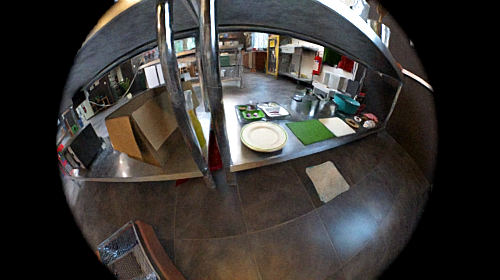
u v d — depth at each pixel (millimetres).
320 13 184
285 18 306
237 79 1863
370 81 880
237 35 5856
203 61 209
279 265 271
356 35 222
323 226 374
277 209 474
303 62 2152
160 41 144
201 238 361
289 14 258
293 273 232
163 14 104
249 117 684
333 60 804
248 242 361
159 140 359
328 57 767
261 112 717
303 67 2213
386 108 749
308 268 236
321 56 1598
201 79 647
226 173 470
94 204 270
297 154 496
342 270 171
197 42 491
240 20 365
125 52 289
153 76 2786
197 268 249
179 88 233
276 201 507
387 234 182
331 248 280
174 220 406
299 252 304
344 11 114
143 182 542
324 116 764
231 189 564
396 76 370
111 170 357
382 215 289
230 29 513
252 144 498
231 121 695
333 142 533
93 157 399
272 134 573
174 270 199
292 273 233
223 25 364
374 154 678
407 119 462
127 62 2344
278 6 208
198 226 403
